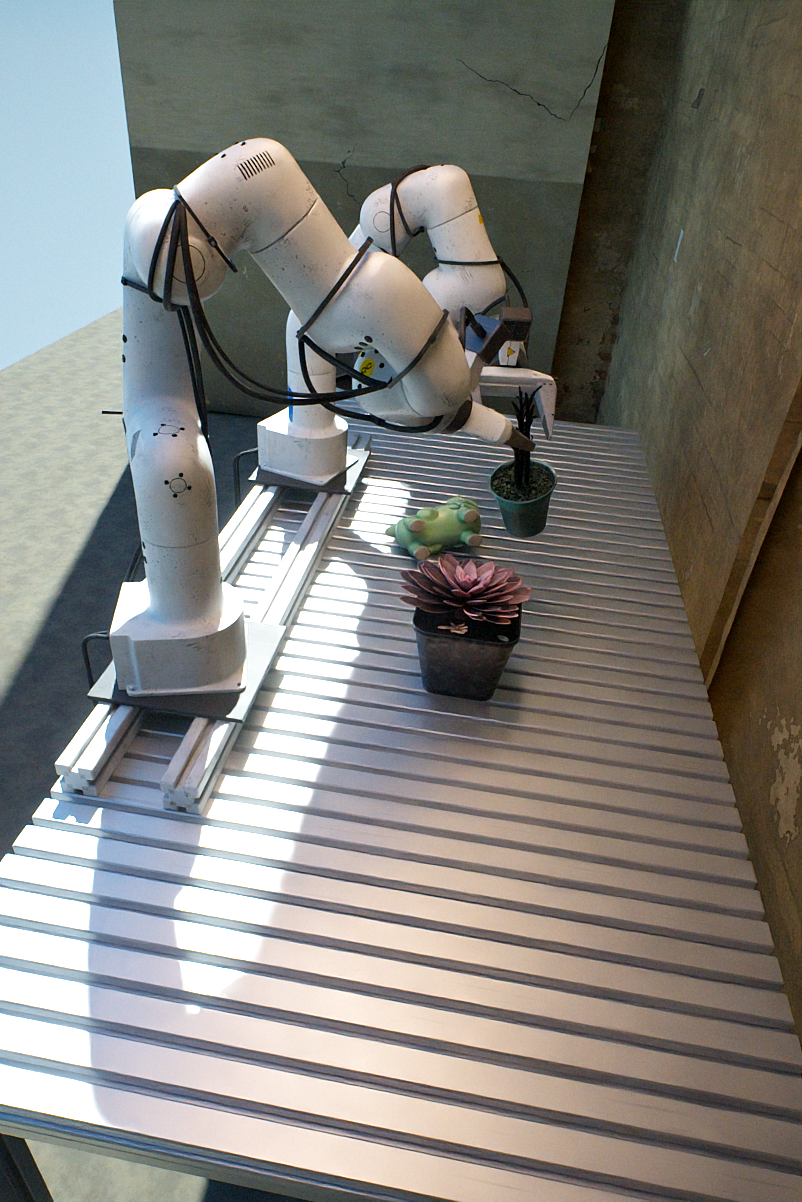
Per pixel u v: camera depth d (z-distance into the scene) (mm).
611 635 1093
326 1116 571
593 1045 625
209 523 802
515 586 898
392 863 757
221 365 689
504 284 1159
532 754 891
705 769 887
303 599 1121
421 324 714
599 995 672
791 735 1201
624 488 1496
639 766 890
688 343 1920
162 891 717
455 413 837
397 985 656
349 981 658
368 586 1160
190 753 807
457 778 853
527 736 915
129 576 951
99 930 681
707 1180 552
